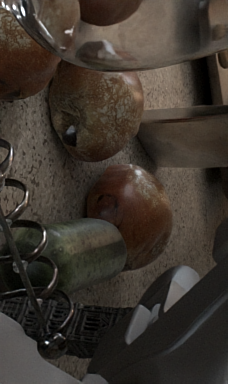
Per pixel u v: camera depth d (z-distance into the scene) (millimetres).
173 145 672
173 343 120
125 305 626
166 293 211
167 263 740
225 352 103
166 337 127
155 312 202
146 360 120
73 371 522
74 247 436
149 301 223
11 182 324
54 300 379
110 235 491
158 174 736
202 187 888
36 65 414
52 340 303
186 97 857
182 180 812
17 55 405
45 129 519
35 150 502
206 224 893
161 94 769
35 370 104
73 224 466
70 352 369
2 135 464
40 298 307
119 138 520
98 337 348
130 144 670
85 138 518
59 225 452
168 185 763
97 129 512
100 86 507
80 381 108
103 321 355
